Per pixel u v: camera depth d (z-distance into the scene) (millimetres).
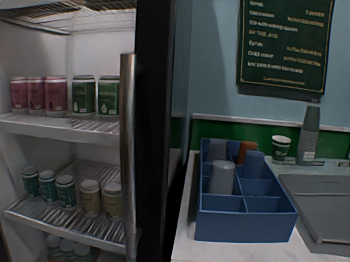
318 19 770
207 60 915
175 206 738
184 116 804
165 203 450
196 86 948
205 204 527
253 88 914
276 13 797
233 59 898
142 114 342
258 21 819
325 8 754
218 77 926
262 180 594
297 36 805
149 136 349
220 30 876
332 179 653
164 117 339
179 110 573
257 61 862
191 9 786
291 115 914
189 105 972
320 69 821
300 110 902
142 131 349
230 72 913
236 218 412
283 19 798
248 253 393
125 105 279
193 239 444
